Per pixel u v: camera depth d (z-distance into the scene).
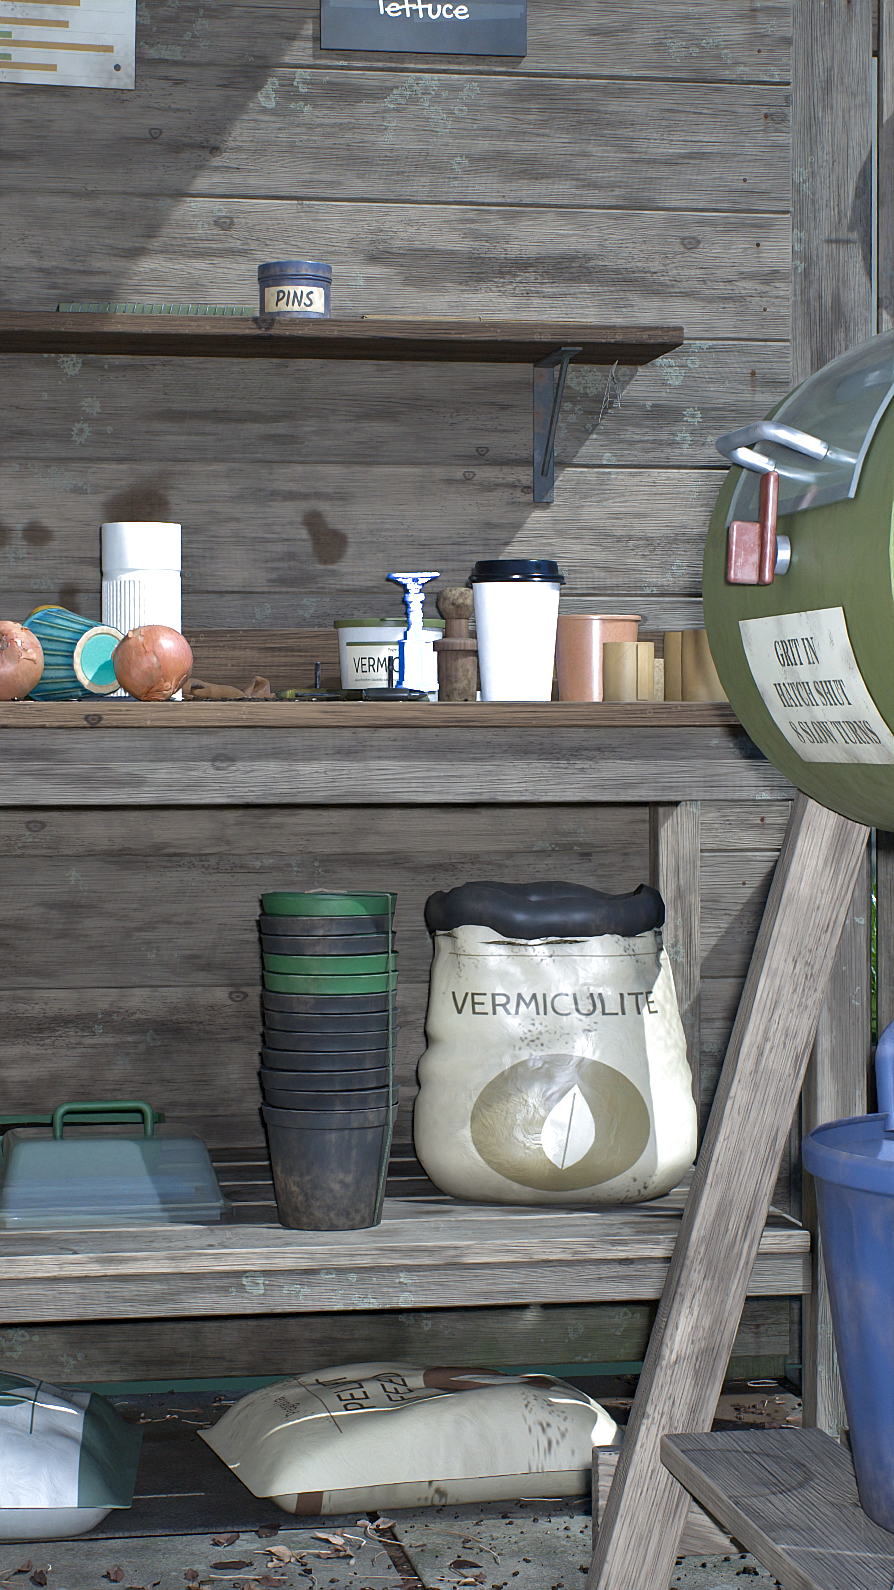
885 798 1.660
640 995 2.945
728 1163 1.863
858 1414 1.631
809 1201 2.808
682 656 3.014
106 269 3.340
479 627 2.801
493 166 3.413
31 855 3.340
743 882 3.481
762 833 3.484
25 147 3.322
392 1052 2.818
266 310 3.260
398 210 3.395
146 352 3.313
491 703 2.713
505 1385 3.003
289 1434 2.943
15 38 3.311
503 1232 2.785
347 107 3.383
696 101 3.452
